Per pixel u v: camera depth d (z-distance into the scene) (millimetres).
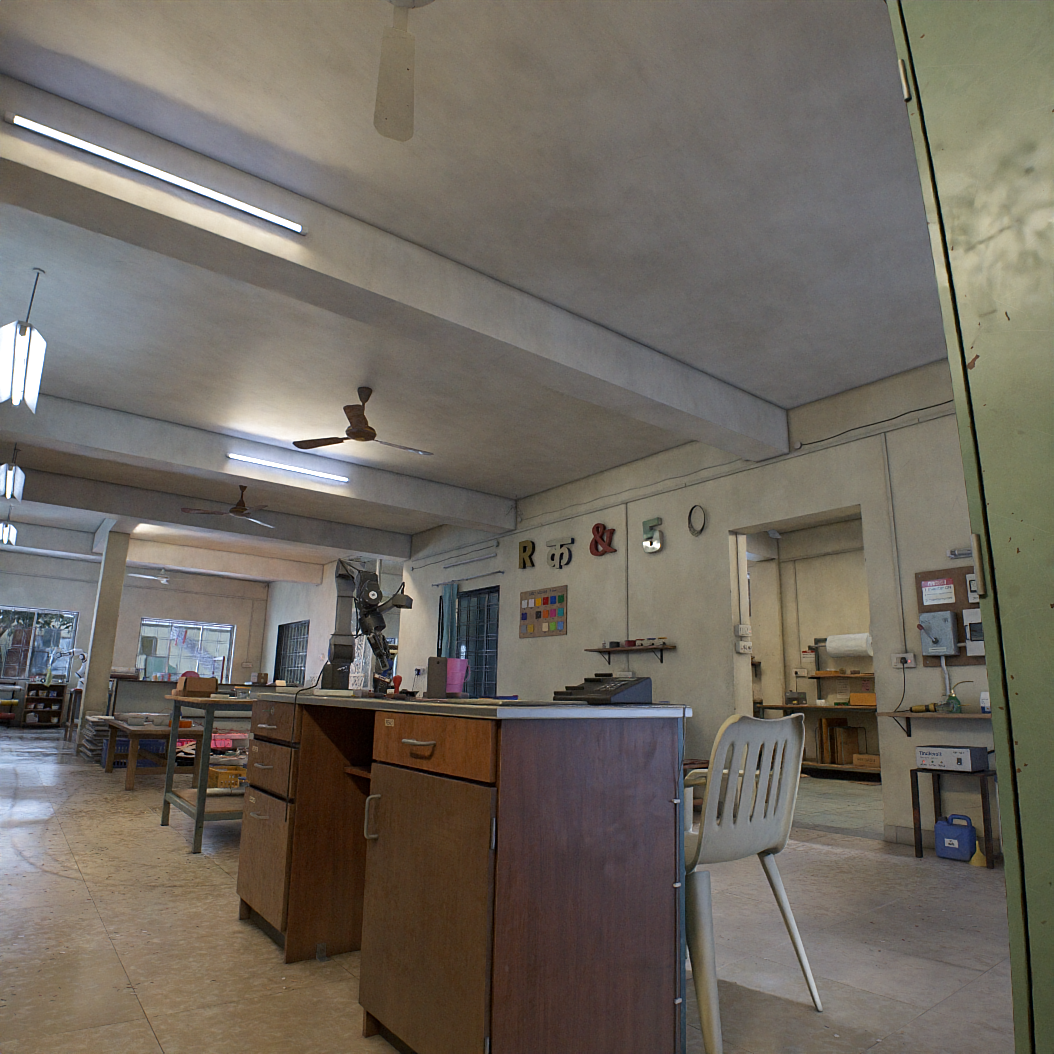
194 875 3170
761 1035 1771
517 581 7832
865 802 5917
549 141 2796
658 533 6202
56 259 3600
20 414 5217
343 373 4943
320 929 2272
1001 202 825
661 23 2259
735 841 1907
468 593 8766
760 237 3357
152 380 5088
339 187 3080
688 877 1841
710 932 1781
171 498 8117
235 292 3927
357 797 2433
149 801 5098
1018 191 811
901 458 4615
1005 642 754
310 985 2030
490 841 1421
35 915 2469
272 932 2409
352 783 2431
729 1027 1819
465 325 3590
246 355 4688
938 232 888
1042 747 708
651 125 2698
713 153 2832
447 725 1610
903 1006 1924
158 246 2936
